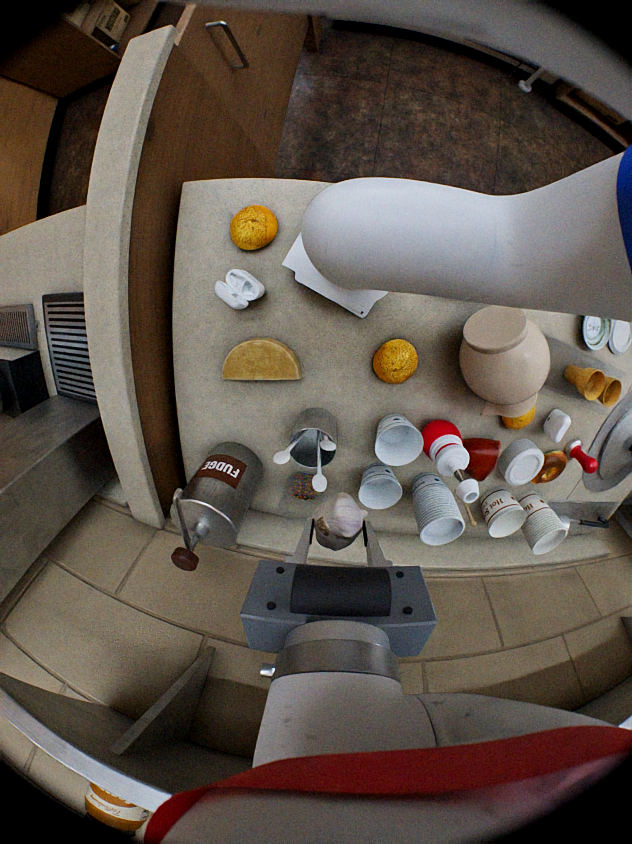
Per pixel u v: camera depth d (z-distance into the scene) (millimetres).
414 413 472
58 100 514
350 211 118
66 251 394
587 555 517
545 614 392
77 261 406
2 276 416
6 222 738
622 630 270
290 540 564
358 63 615
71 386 515
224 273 394
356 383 458
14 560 248
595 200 50
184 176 347
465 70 534
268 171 704
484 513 516
